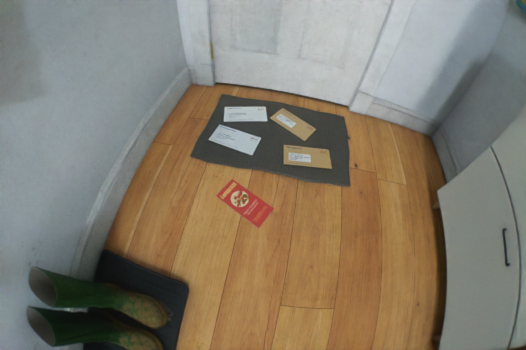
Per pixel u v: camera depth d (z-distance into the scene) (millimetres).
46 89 285
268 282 602
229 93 1121
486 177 416
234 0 721
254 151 890
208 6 747
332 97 1093
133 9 491
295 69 993
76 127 438
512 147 280
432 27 543
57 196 386
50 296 224
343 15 683
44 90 279
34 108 260
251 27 833
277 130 969
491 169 392
